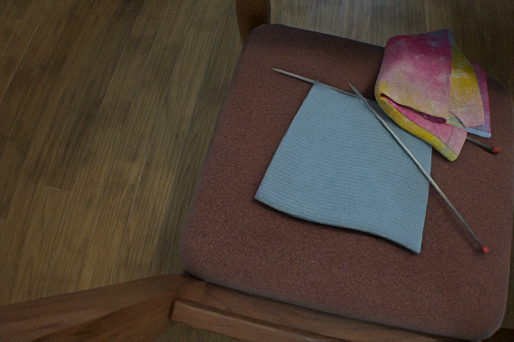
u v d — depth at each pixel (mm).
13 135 952
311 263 387
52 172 915
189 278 381
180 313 276
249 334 270
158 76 999
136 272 835
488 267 381
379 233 381
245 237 396
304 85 453
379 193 403
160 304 248
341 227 398
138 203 887
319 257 389
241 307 413
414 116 419
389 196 402
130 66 1012
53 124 960
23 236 862
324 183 407
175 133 943
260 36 481
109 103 975
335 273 383
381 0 1081
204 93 979
